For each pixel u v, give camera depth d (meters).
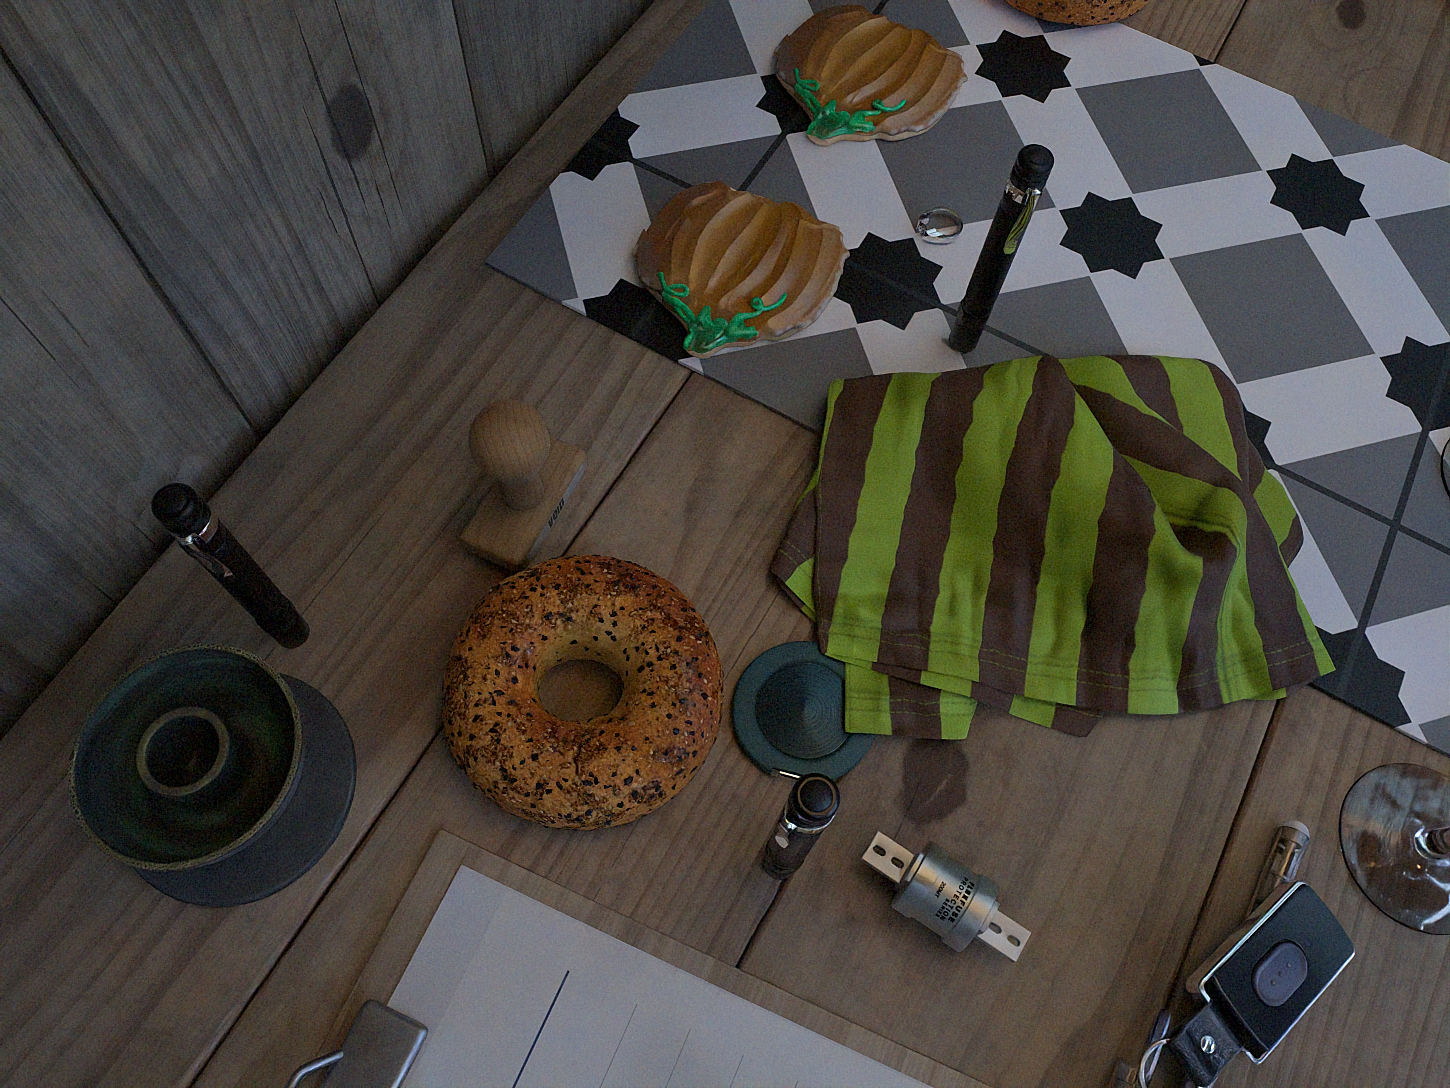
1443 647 0.474
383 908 0.413
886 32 0.604
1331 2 0.655
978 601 0.463
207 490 0.504
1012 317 0.539
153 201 0.394
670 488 0.494
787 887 0.423
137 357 0.424
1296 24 0.645
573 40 0.602
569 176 0.565
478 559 0.476
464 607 0.466
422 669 0.454
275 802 0.376
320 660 0.453
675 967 0.405
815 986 0.409
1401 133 0.611
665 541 0.483
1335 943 0.405
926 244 0.556
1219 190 0.581
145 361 0.429
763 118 0.588
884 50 0.597
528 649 0.427
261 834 0.379
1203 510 0.454
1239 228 0.570
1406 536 0.497
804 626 0.469
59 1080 0.383
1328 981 0.401
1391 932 0.425
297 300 0.497
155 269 0.413
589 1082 0.387
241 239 0.445
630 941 0.409
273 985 0.400
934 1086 0.393
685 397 0.515
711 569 0.478
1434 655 0.473
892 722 0.443
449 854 0.419
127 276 0.400
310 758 0.431
